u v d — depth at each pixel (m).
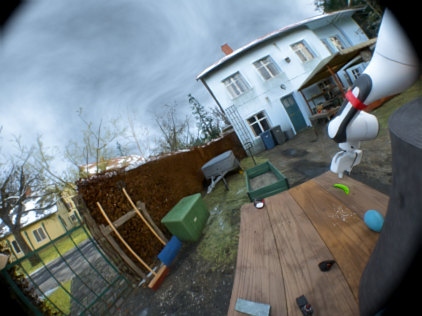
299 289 0.114
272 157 3.230
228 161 3.123
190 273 0.858
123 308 0.431
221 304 0.437
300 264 0.176
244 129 5.008
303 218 0.320
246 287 0.198
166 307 0.481
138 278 0.853
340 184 0.299
